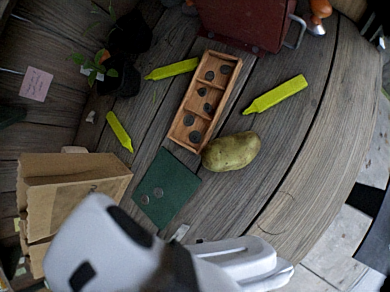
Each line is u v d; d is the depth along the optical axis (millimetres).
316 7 119
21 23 182
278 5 117
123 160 382
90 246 59
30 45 234
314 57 184
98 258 56
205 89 280
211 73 273
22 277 499
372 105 124
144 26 301
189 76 302
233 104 268
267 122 237
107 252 56
